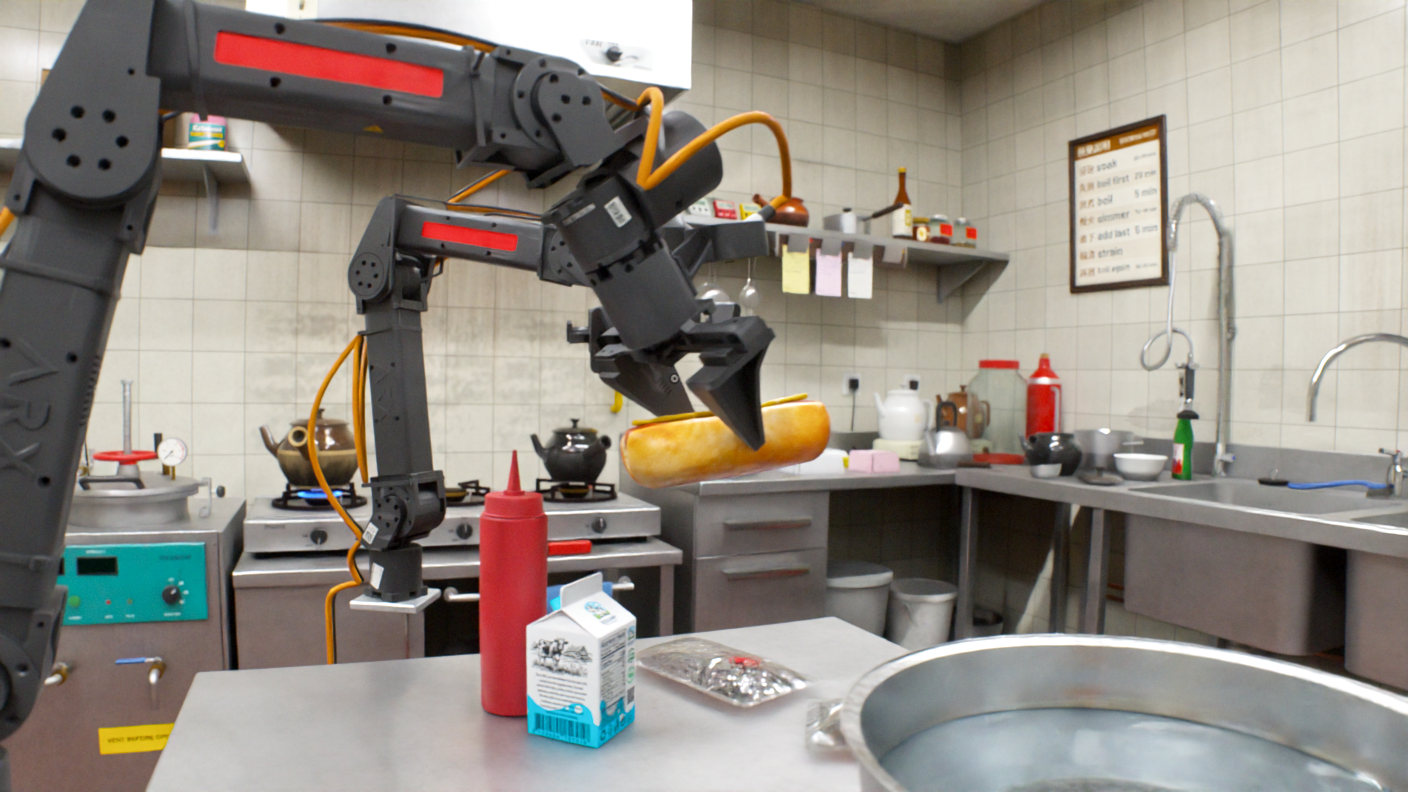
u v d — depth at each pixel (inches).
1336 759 15.55
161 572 67.38
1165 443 97.68
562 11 78.09
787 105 120.17
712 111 115.55
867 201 126.14
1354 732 15.32
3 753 14.78
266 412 94.73
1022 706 19.35
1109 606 105.80
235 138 91.89
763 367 120.10
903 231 117.80
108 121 14.42
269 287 94.29
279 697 25.46
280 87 16.17
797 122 120.91
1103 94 105.79
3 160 78.13
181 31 15.09
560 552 83.62
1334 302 78.84
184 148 89.71
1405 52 72.05
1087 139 107.98
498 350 105.35
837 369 124.99
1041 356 113.60
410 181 100.17
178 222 89.91
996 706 19.27
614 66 80.37
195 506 81.73
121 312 87.91
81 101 13.76
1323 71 78.94
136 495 68.77
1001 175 124.45
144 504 70.10
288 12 68.19
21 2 82.14
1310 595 61.73
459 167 20.34
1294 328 82.88
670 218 21.72
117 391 88.07
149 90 14.35
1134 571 76.69
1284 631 62.68
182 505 74.28
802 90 121.08
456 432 103.68
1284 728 16.64
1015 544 122.26
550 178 20.43
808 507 94.30
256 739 22.22
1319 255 80.16
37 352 14.10
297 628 73.67
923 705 18.41
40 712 64.06
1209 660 18.07
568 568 82.95
